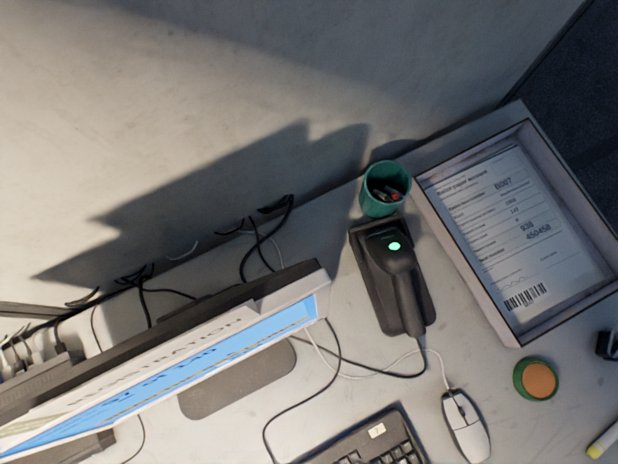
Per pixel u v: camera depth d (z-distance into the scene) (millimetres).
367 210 777
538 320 751
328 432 714
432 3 450
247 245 793
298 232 798
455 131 846
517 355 741
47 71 299
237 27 347
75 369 409
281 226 796
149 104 382
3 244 478
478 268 770
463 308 761
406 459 686
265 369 727
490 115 854
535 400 706
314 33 402
